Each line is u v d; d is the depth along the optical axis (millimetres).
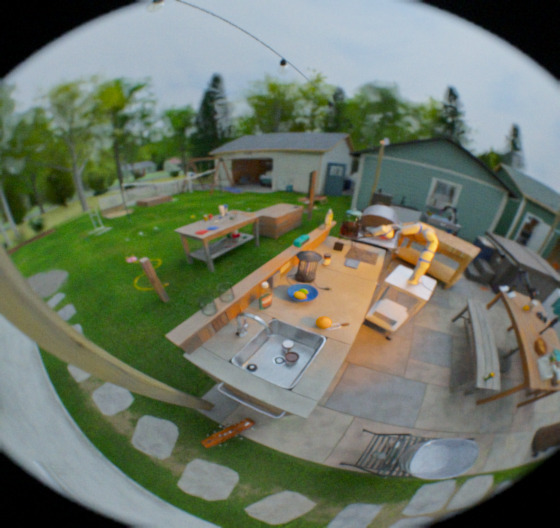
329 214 1809
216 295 2450
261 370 941
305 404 629
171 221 5032
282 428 1023
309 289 1293
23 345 864
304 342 1092
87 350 309
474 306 1685
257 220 3328
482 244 2949
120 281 2552
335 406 1203
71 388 904
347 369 1550
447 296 2461
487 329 1339
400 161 4459
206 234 2491
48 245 3783
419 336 1840
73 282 2392
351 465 579
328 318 1010
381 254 1835
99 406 871
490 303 1703
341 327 1035
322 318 1006
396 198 5274
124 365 466
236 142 10000
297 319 1090
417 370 1439
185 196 8384
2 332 614
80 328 1643
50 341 218
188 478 450
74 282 2402
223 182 10884
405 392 1237
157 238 3975
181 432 878
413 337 1837
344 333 995
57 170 8501
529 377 484
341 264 1639
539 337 721
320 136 8282
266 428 1019
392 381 1373
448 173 3889
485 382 813
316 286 1367
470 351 1375
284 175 8874
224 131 12201
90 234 4379
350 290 1332
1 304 119
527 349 723
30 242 4187
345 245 1976
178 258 3226
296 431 995
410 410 1047
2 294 123
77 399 828
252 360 999
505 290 1472
